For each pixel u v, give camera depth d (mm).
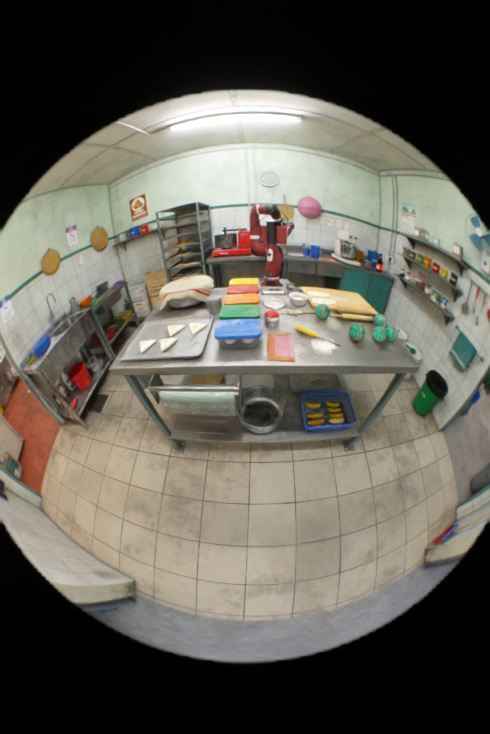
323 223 1860
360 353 662
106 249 1827
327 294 1027
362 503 908
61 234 857
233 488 1105
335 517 885
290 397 1333
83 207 954
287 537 840
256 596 531
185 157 1107
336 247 1936
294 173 1334
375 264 1905
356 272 1841
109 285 2146
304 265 1890
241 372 663
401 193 794
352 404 1246
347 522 838
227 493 1080
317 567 646
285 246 2188
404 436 1192
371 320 821
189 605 440
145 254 2236
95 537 679
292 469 1173
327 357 650
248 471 1187
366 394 1561
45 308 1038
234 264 2447
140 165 997
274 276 1460
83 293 1633
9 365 1785
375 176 967
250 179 1473
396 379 715
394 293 1852
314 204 1665
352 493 979
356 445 1232
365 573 495
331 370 638
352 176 1136
